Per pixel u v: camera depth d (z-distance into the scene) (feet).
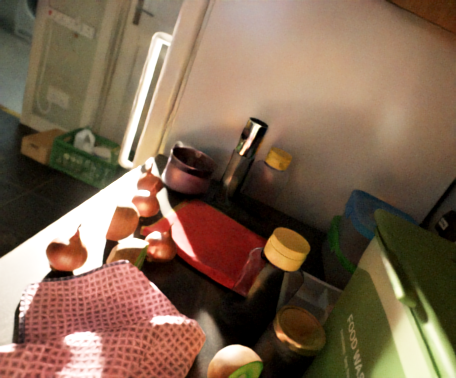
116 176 7.157
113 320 1.159
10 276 1.178
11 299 1.111
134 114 2.702
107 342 1.015
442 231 2.054
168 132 2.655
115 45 7.218
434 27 2.088
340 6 2.124
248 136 1.960
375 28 2.139
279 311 1.169
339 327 1.106
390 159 2.425
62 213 6.045
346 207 2.053
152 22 7.060
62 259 1.217
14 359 0.930
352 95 2.306
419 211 2.533
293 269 1.242
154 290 1.263
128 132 2.766
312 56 2.255
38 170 6.786
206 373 1.179
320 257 2.191
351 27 2.157
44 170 6.866
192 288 1.490
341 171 2.513
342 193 2.575
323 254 2.176
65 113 7.799
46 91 7.672
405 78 2.217
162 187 1.945
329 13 2.148
